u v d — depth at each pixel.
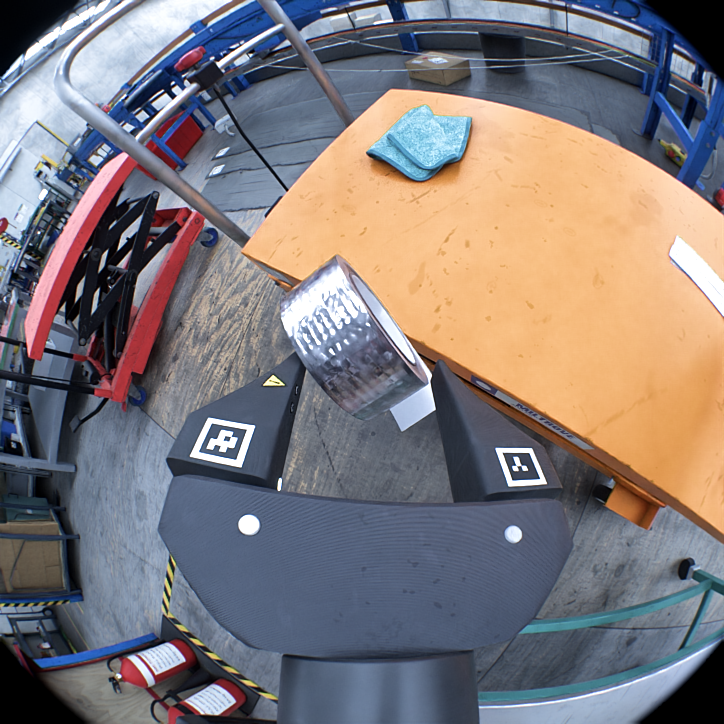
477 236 0.308
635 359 0.221
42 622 1.022
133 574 0.987
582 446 0.252
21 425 1.683
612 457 0.212
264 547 0.062
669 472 0.178
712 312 0.185
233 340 1.076
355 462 0.820
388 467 0.788
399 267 0.328
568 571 0.547
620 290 0.240
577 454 0.489
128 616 0.941
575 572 0.538
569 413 0.235
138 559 0.995
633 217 0.247
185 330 1.193
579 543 0.562
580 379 0.238
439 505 0.080
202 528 0.062
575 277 0.261
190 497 0.069
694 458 0.167
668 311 0.213
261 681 0.673
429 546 0.068
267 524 0.068
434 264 0.316
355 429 0.845
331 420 0.874
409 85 1.234
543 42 0.913
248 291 1.117
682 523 0.434
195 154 1.793
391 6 0.992
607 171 0.270
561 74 0.961
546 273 0.273
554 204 0.287
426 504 0.080
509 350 0.269
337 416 0.872
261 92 1.830
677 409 0.189
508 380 0.262
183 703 0.442
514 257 0.289
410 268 0.324
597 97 0.852
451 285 0.304
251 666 0.706
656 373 0.208
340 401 0.145
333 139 1.234
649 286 0.227
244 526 0.065
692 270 0.202
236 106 1.895
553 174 0.296
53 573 0.970
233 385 1.023
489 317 0.283
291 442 0.896
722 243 0.182
